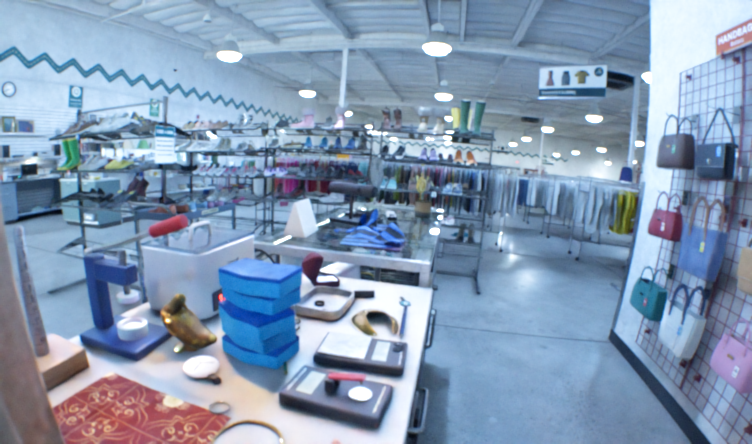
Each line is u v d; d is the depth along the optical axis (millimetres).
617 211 4845
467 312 3040
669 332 1506
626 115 14717
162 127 2341
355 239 1033
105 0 5754
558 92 7000
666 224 1659
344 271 1056
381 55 11787
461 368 2135
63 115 6250
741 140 1195
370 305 718
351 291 728
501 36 8736
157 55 8751
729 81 1264
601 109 14698
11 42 4489
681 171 1767
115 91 7599
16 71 4807
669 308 1554
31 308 327
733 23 1151
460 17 7716
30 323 327
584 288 3889
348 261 895
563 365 2176
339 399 388
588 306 3299
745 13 1048
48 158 5849
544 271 4544
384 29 9205
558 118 19171
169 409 347
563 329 2747
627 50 7783
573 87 6716
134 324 471
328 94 20653
